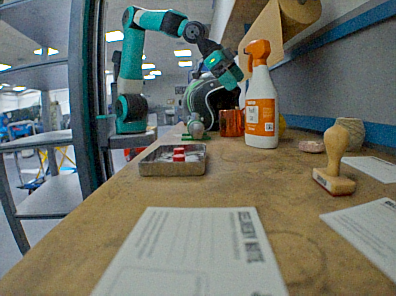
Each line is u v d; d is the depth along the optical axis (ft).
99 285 0.292
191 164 0.915
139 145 2.294
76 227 0.487
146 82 41.441
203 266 0.357
